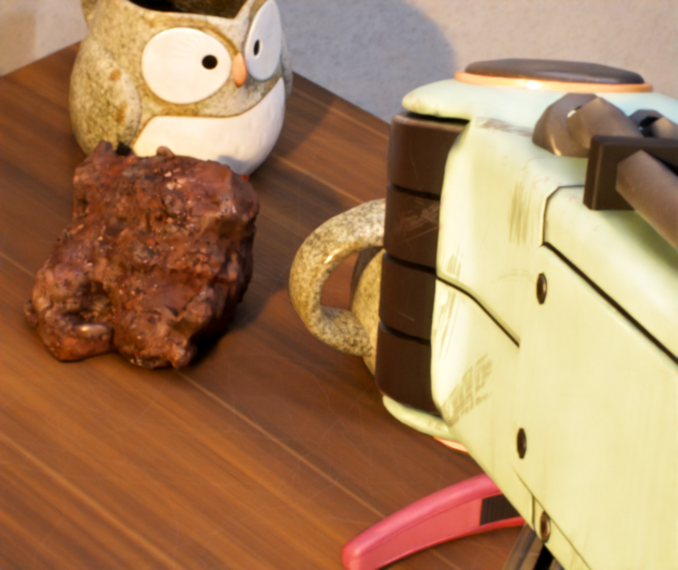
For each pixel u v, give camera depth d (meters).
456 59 1.192
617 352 0.233
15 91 0.959
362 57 1.145
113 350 0.807
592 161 0.252
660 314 0.223
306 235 0.885
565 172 0.268
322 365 0.815
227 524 0.738
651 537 0.222
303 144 0.943
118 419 0.779
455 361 0.294
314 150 0.939
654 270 0.231
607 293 0.239
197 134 0.872
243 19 0.856
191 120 0.869
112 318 0.796
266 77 0.884
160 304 0.789
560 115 0.277
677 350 0.218
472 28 1.185
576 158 0.275
